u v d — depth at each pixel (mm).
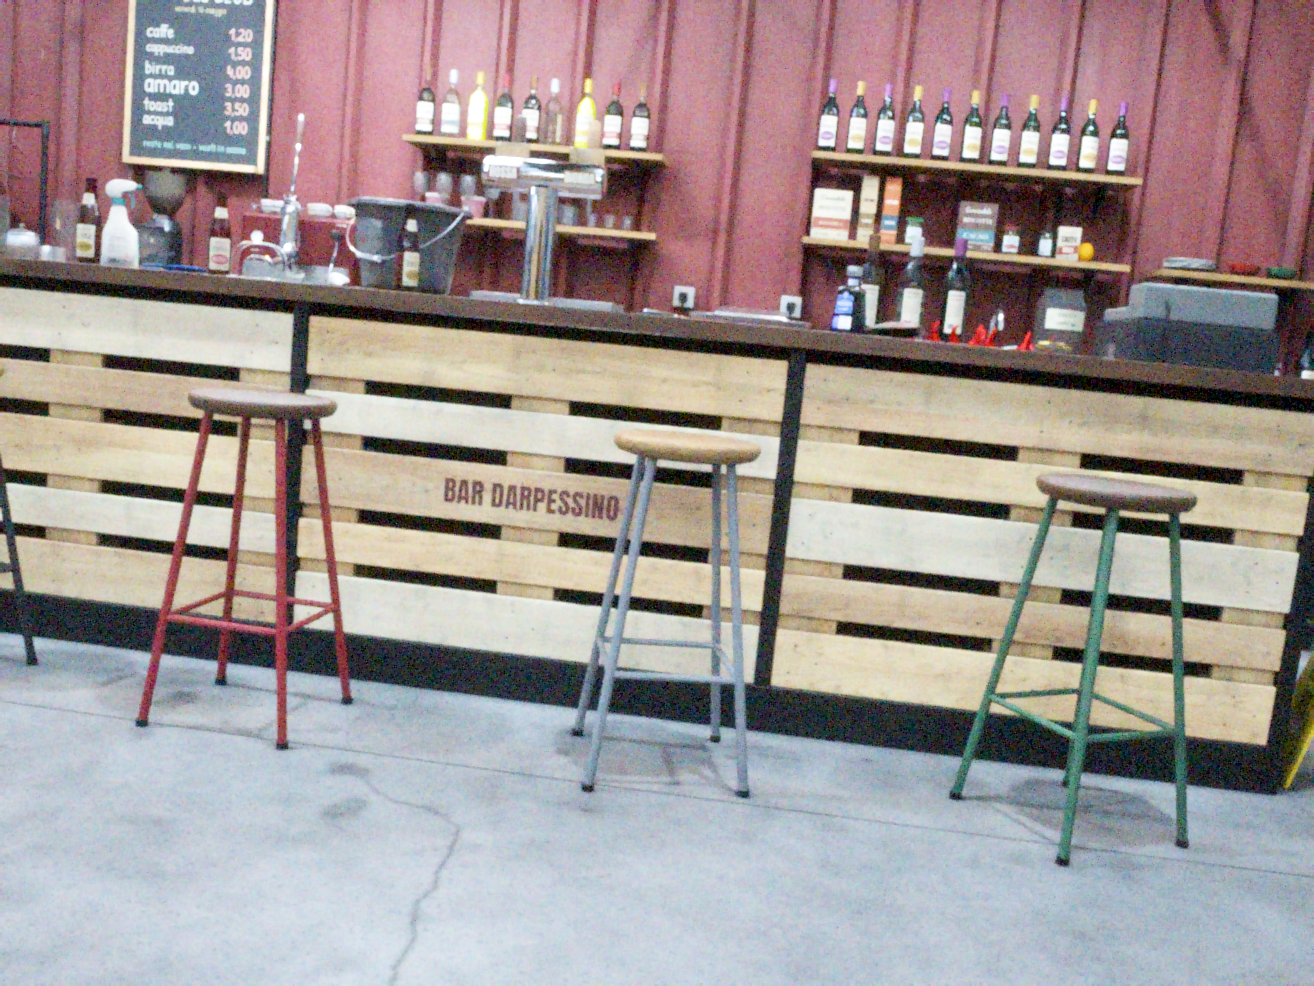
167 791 2257
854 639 2888
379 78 5166
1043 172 4637
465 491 2952
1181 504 2302
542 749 2679
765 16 4950
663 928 1921
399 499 2975
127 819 2121
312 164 5248
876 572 3013
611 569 2693
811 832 2359
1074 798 2307
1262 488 2744
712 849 2238
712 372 2846
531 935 1860
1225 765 2819
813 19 4929
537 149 4850
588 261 5163
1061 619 2825
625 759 2666
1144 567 2787
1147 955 1975
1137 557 2786
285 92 5206
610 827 2294
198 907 1842
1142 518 2777
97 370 3025
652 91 5008
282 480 2524
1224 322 2792
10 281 3182
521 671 2990
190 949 1722
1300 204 4771
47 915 1772
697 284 5122
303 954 1740
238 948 1738
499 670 2996
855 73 4937
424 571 2993
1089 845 2419
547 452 2917
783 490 2857
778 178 5026
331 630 3041
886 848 2315
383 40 5143
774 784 2599
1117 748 2843
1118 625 2811
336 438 2997
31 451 3074
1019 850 2363
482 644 2998
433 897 1950
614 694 2970
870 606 2873
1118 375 2716
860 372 2806
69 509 3082
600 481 2911
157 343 2997
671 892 2049
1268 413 2712
